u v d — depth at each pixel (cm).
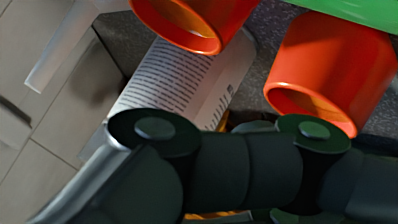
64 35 33.3
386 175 8.1
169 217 6.7
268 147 8.0
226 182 7.6
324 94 25.1
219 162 7.6
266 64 40.7
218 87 35.6
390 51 26.2
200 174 7.5
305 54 26.1
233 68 36.3
